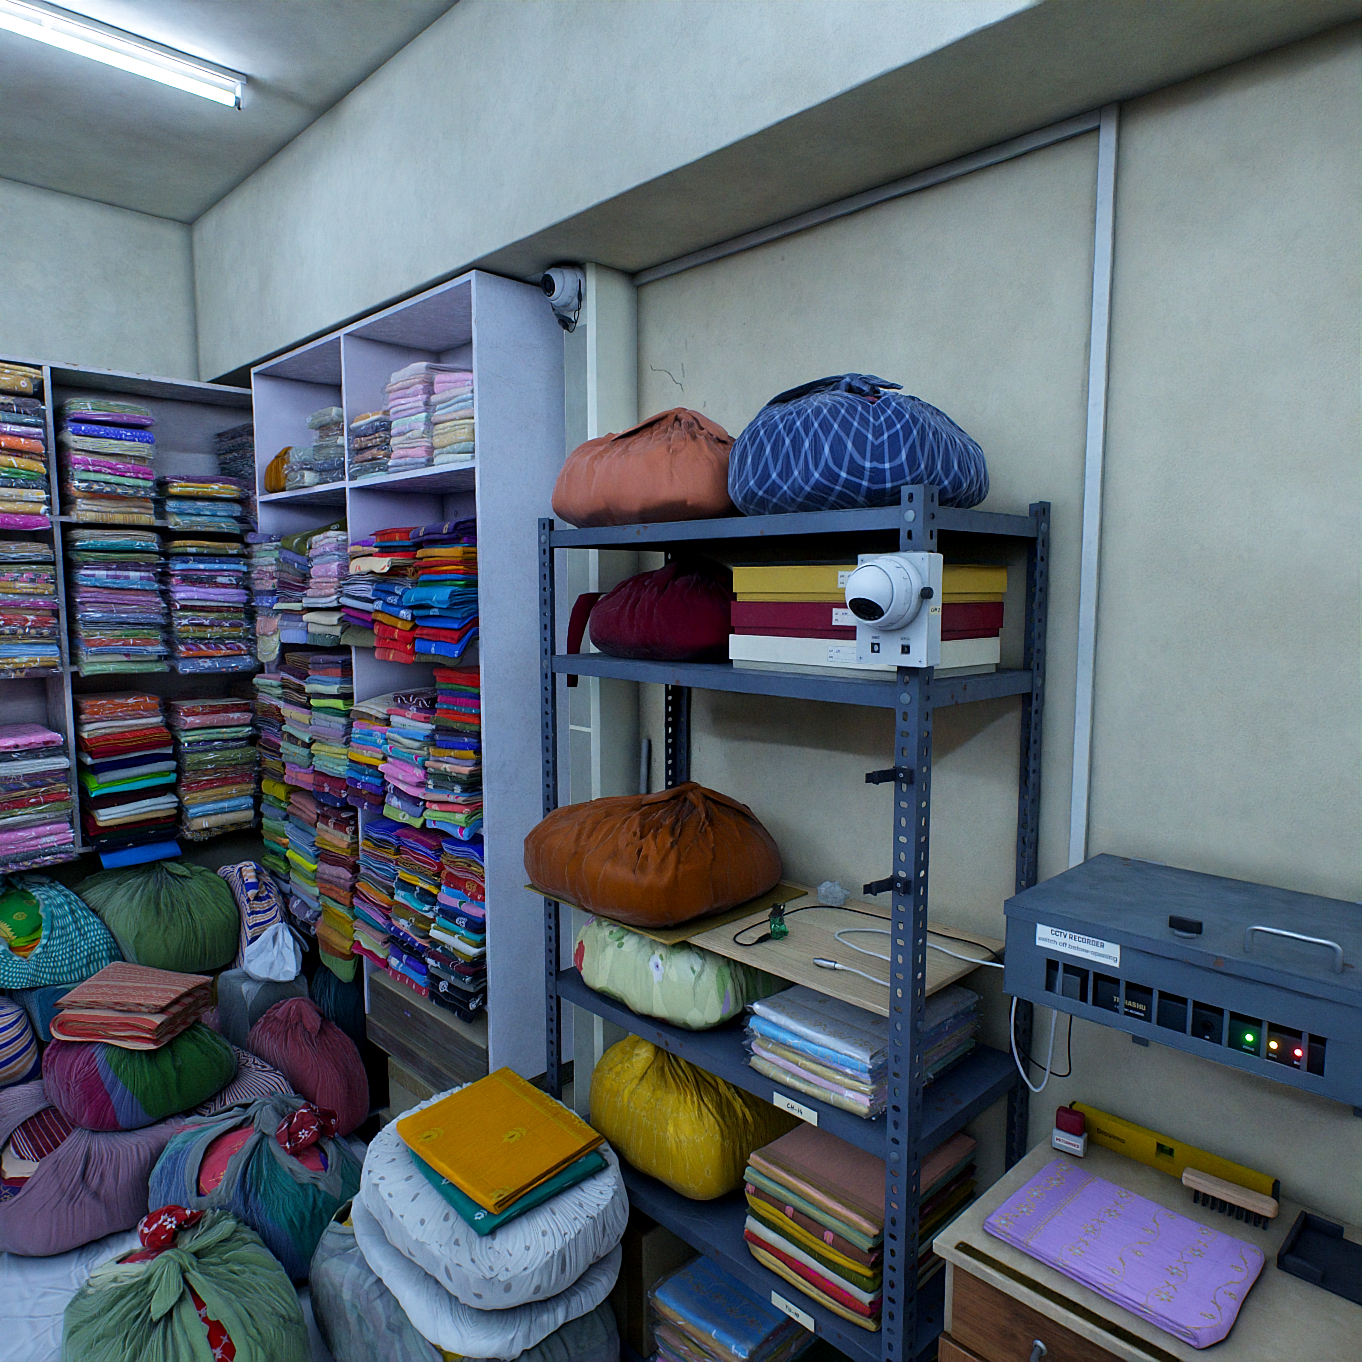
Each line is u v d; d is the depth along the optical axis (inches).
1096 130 57.89
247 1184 84.67
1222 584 54.71
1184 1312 44.62
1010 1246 50.52
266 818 127.35
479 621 89.12
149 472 118.44
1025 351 62.05
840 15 55.22
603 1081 77.10
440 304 93.75
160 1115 97.77
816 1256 61.19
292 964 114.30
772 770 80.38
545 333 91.34
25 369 108.66
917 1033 54.12
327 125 102.01
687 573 72.18
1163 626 57.17
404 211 91.86
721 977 68.34
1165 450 56.38
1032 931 50.35
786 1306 61.89
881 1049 58.35
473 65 81.89
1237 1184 54.10
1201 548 55.37
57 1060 100.02
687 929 67.09
